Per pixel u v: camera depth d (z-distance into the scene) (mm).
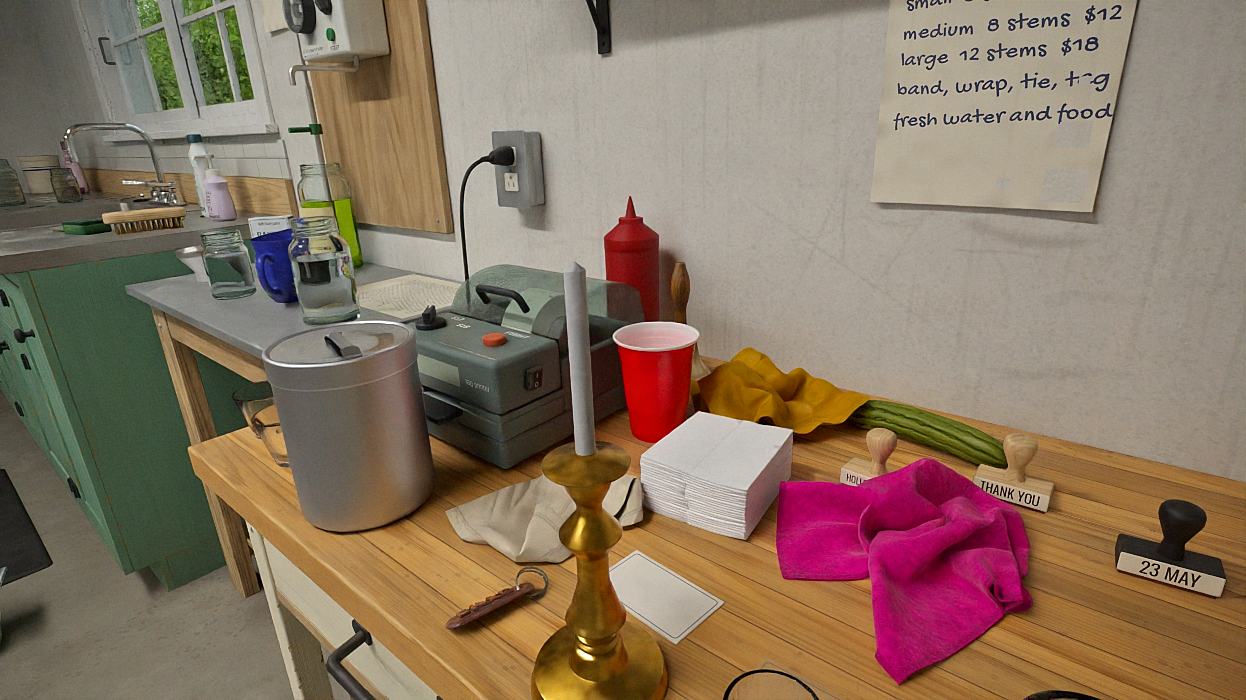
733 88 816
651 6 860
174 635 1527
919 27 658
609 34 912
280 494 636
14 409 2620
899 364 775
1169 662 404
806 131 770
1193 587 457
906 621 431
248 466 693
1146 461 631
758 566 506
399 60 1224
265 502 623
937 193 689
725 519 539
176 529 1657
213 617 1579
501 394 621
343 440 535
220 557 1756
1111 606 451
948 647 419
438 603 481
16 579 1745
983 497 544
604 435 730
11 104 3075
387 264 1508
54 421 1675
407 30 1183
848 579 485
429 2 1151
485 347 654
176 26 2122
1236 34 519
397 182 1346
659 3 851
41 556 1824
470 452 681
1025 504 561
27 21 3063
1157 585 469
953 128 663
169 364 1470
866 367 804
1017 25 605
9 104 3070
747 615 457
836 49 722
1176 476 604
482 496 606
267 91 1654
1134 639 423
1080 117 592
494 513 575
